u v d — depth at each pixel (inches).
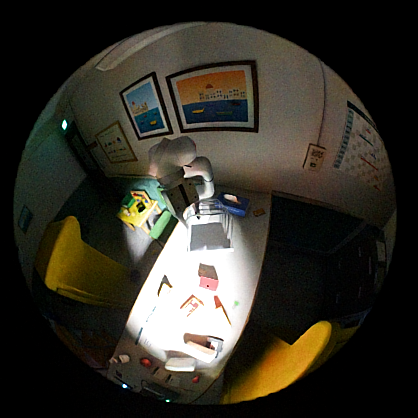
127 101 26.45
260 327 28.62
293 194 34.24
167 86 21.58
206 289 23.14
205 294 23.54
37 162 34.07
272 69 11.75
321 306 34.73
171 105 26.23
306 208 35.24
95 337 29.35
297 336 22.60
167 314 21.49
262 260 25.82
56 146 49.72
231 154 33.21
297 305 40.11
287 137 22.82
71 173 74.89
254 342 24.10
